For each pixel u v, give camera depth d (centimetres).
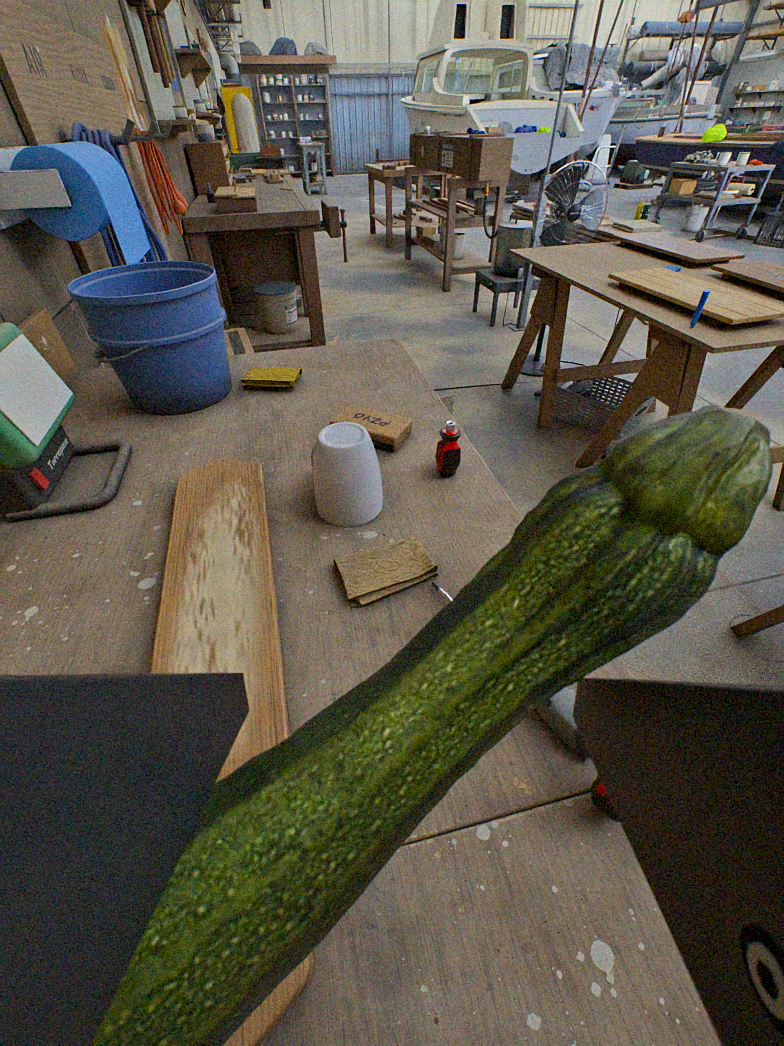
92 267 104.1
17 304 75.6
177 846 7.3
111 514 55.4
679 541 7.3
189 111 258.7
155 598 45.3
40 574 48.1
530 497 190.4
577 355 302.7
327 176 1375.2
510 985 24.6
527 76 909.7
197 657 38.1
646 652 134.3
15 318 74.3
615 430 185.3
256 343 280.1
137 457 64.8
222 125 652.9
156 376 68.7
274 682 36.3
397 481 59.2
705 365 286.5
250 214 229.8
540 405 229.6
